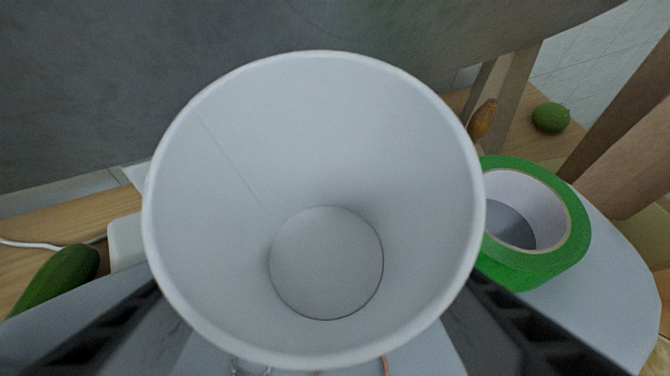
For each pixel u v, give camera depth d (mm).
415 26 163
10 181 180
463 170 92
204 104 101
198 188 111
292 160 152
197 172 110
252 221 158
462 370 247
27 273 409
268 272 181
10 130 130
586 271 296
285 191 170
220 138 114
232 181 131
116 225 395
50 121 133
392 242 166
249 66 103
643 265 302
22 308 342
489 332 70
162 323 80
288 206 183
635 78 364
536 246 307
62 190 471
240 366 243
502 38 232
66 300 264
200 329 74
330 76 112
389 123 119
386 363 242
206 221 117
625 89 375
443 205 106
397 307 101
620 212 470
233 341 73
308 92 118
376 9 135
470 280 84
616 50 817
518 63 411
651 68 349
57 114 130
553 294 283
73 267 366
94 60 106
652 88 352
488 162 302
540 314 70
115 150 187
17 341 246
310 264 183
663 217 494
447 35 190
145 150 204
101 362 60
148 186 88
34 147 150
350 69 108
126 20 94
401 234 151
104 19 91
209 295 93
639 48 858
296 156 150
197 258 103
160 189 92
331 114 128
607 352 259
